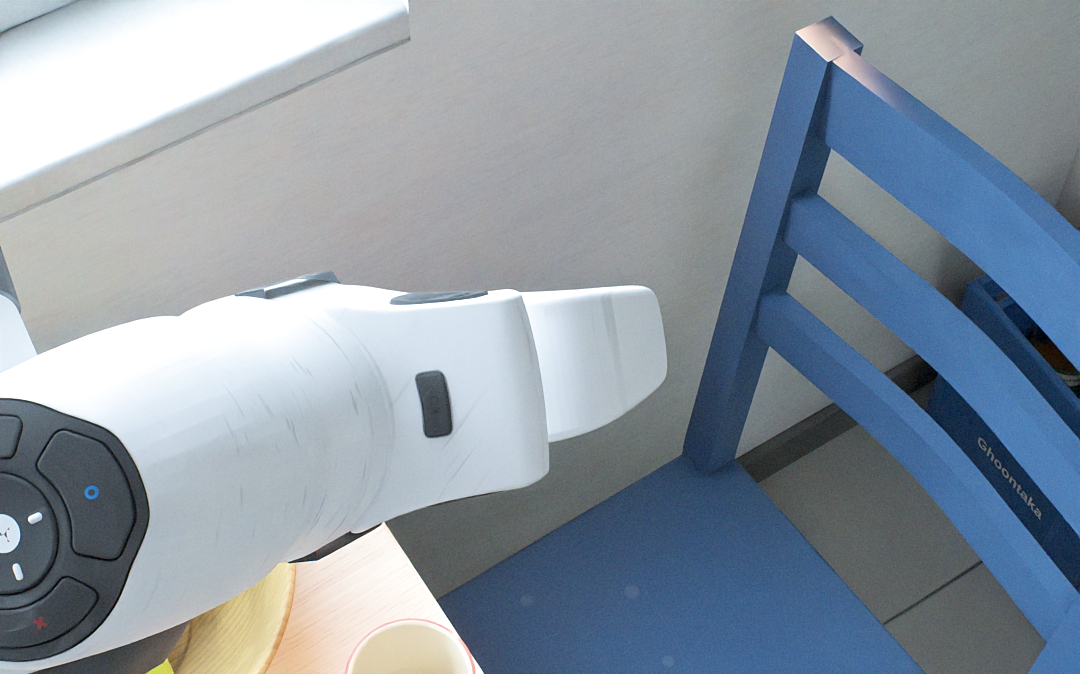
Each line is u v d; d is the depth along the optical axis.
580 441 1.770
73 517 0.448
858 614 1.493
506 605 1.492
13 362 0.544
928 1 1.542
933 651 1.971
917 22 1.557
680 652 1.470
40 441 0.449
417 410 0.568
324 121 1.195
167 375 0.479
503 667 1.459
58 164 1.083
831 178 1.675
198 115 1.121
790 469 2.105
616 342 0.626
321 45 1.143
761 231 1.333
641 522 1.540
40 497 0.449
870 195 1.748
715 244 1.636
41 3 1.142
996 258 1.163
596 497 1.889
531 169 1.377
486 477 0.570
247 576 0.504
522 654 1.466
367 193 1.279
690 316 1.712
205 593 0.484
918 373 2.133
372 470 0.560
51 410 0.452
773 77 1.485
